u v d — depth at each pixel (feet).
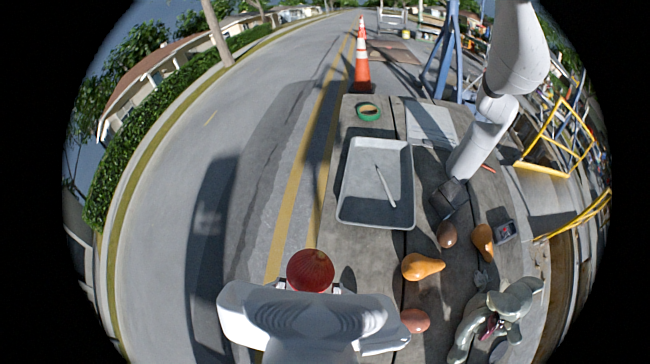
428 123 2.024
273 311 0.242
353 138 1.821
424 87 6.699
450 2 2.117
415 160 1.748
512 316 0.399
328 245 1.393
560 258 2.318
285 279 0.706
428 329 0.898
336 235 1.432
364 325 0.267
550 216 2.730
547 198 3.099
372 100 2.411
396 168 1.701
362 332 0.264
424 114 2.131
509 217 1.227
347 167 1.634
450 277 1.098
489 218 1.283
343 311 0.268
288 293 0.294
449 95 6.370
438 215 1.404
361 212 1.502
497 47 0.287
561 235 2.669
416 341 0.859
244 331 0.328
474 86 7.352
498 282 0.933
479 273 0.987
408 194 1.527
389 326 0.399
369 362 0.813
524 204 3.337
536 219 2.929
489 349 0.552
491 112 0.806
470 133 1.107
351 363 0.225
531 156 5.708
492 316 0.564
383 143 1.811
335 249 1.369
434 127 1.976
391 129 2.027
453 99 5.868
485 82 0.598
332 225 1.482
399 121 2.102
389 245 1.332
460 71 3.532
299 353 0.224
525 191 3.527
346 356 0.242
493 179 1.494
